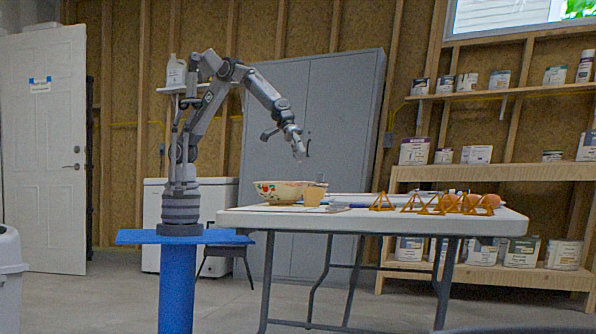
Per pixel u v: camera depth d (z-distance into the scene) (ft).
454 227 4.525
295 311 11.684
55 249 16.418
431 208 5.626
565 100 12.360
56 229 16.230
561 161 11.024
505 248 12.723
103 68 17.593
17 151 16.236
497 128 13.091
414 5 13.416
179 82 15.857
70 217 15.937
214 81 6.928
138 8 17.026
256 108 14.029
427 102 13.331
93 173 19.121
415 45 13.576
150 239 7.338
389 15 13.721
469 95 12.509
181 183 7.013
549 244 11.662
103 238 19.001
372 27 13.960
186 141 6.866
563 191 12.712
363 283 14.601
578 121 12.322
